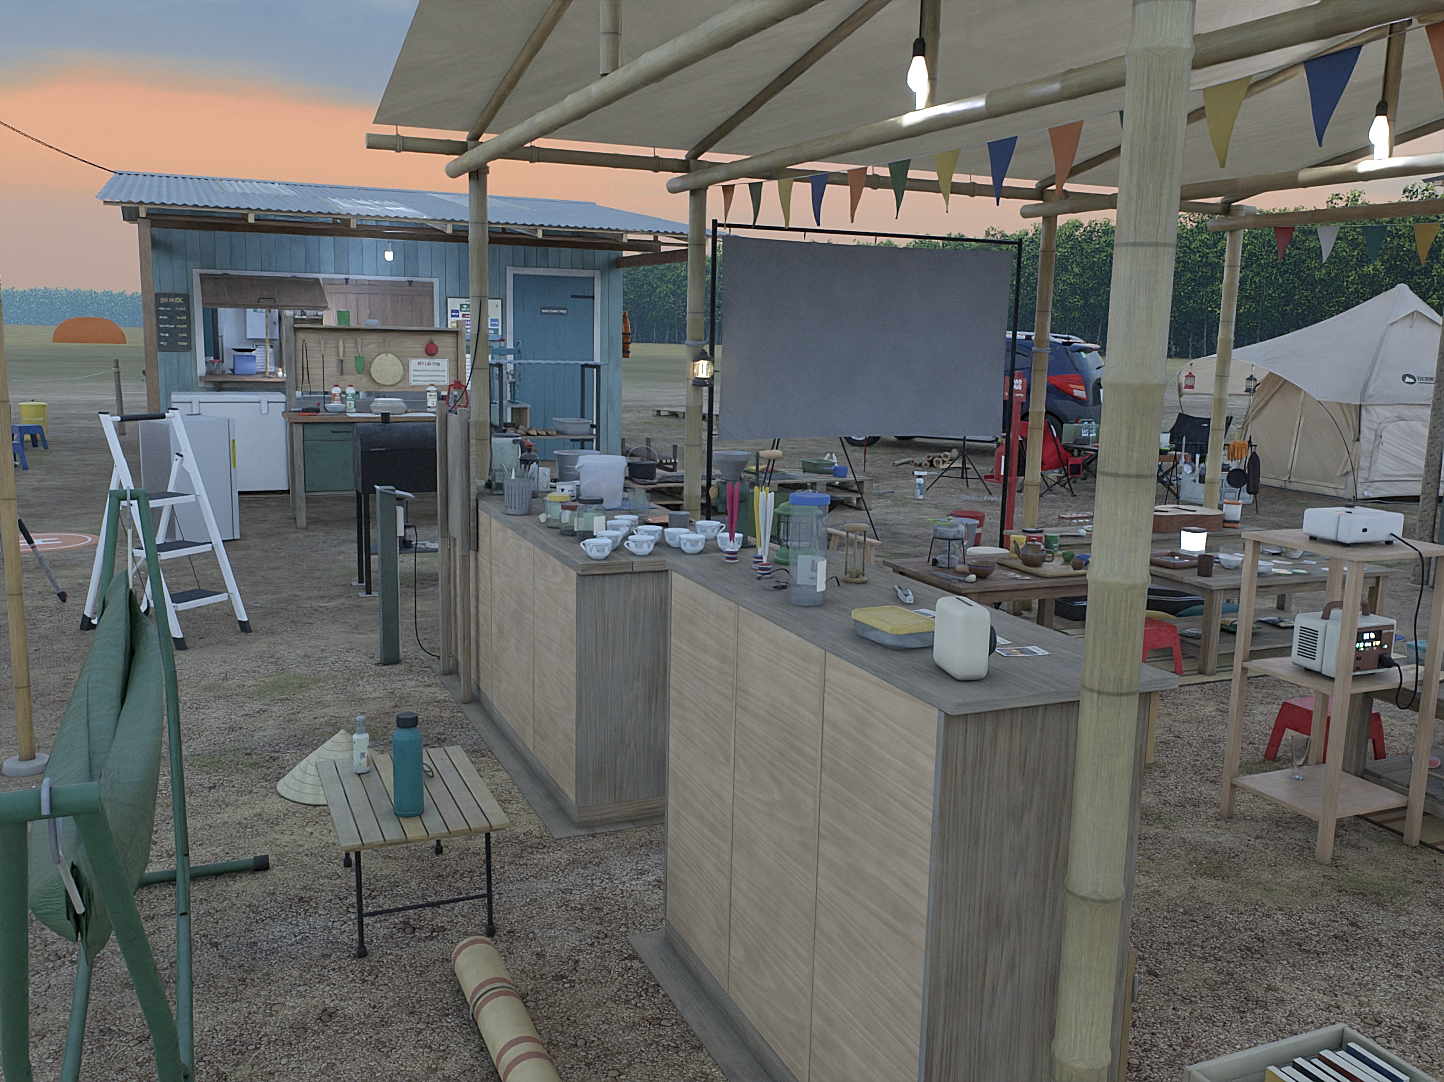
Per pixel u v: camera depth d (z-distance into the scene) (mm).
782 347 6402
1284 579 5912
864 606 2582
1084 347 15551
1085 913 1899
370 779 3428
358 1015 2834
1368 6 2478
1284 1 4730
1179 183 1727
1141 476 1779
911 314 6677
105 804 2100
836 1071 2352
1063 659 2200
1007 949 2087
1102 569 1819
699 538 3914
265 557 8158
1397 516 3790
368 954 3107
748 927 2703
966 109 3740
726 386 6312
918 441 17939
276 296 12213
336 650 5929
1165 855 3819
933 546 9207
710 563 3008
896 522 10315
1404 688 4026
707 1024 2826
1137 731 2124
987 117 3690
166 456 8368
